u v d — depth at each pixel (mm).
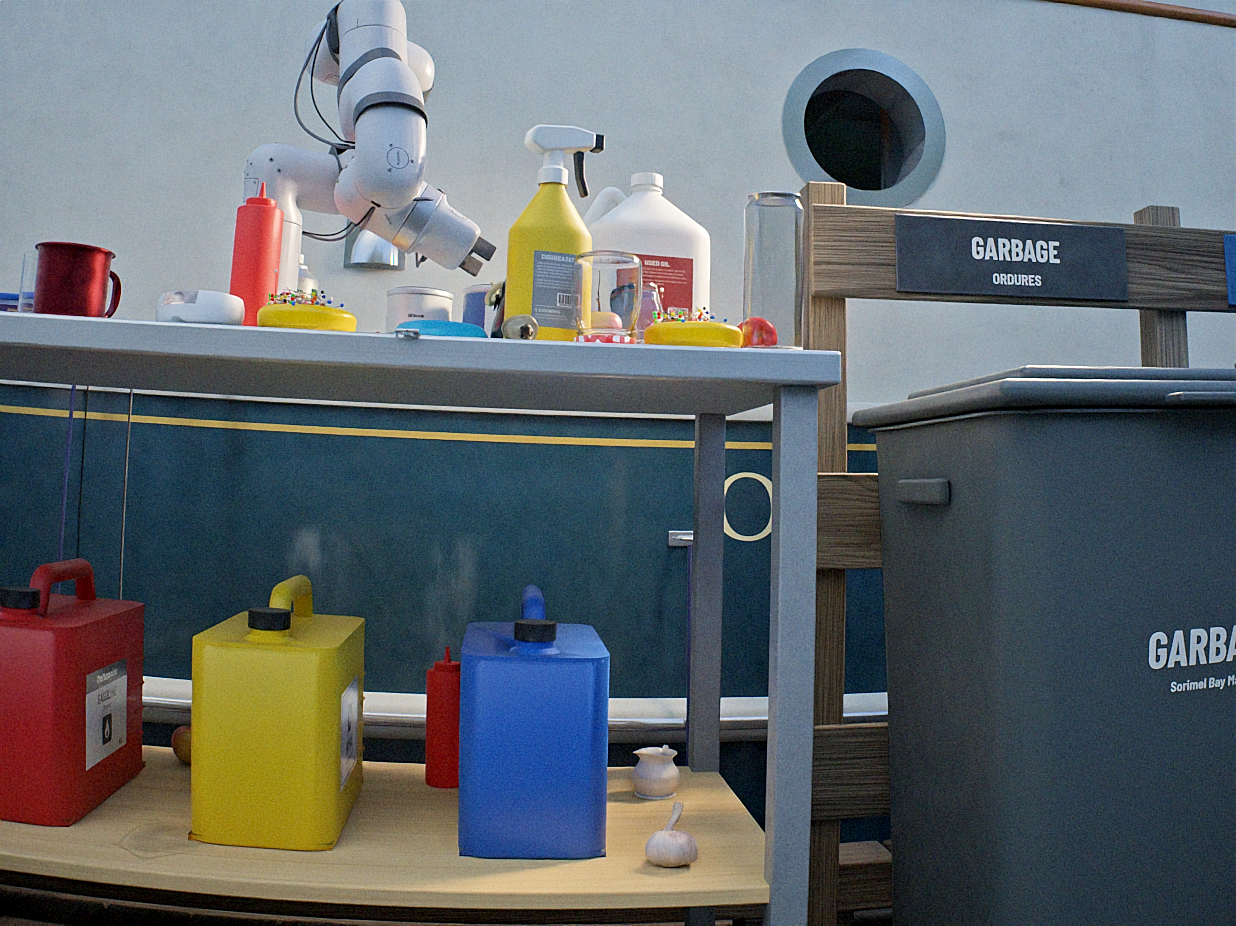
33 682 1087
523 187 2146
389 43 1251
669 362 1130
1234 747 1111
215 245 2038
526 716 1163
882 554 1521
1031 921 1060
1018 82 2347
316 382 1298
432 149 2134
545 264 1212
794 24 2294
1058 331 2249
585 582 2019
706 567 1605
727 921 1711
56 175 2015
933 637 1317
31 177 2006
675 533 2056
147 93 2072
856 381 2166
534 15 2217
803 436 1155
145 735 1843
